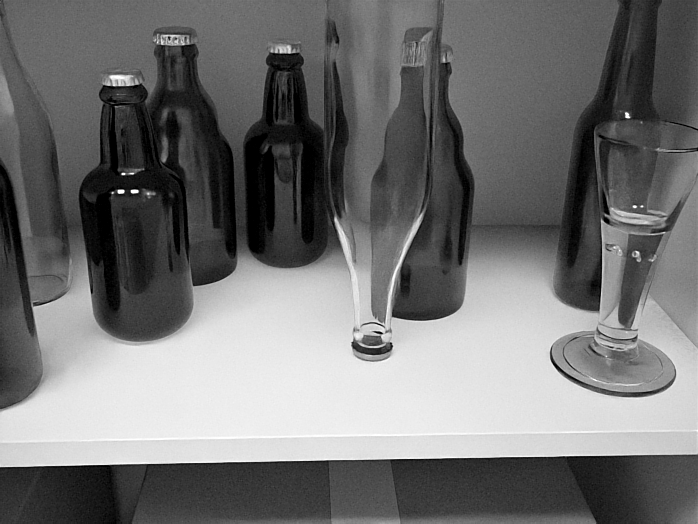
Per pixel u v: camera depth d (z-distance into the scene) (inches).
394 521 23.02
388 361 21.26
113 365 20.85
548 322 23.40
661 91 24.41
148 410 19.05
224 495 23.93
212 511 23.30
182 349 21.64
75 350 21.50
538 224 30.54
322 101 28.18
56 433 18.19
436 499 23.93
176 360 21.12
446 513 23.39
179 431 18.33
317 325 22.99
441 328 22.95
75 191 29.07
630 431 18.66
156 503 23.57
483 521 23.12
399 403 19.49
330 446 18.39
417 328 22.93
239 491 24.10
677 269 23.42
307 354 21.51
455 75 28.04
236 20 26.91
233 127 28.40
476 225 30.32
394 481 24.63
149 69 27.43
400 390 20.01
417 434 18.39
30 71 27.26
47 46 26.95
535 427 18.71
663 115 24.28
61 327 22.63
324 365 21.02
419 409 19.28
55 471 26.21
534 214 30.37
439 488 24.38
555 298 24.83
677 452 18.97
